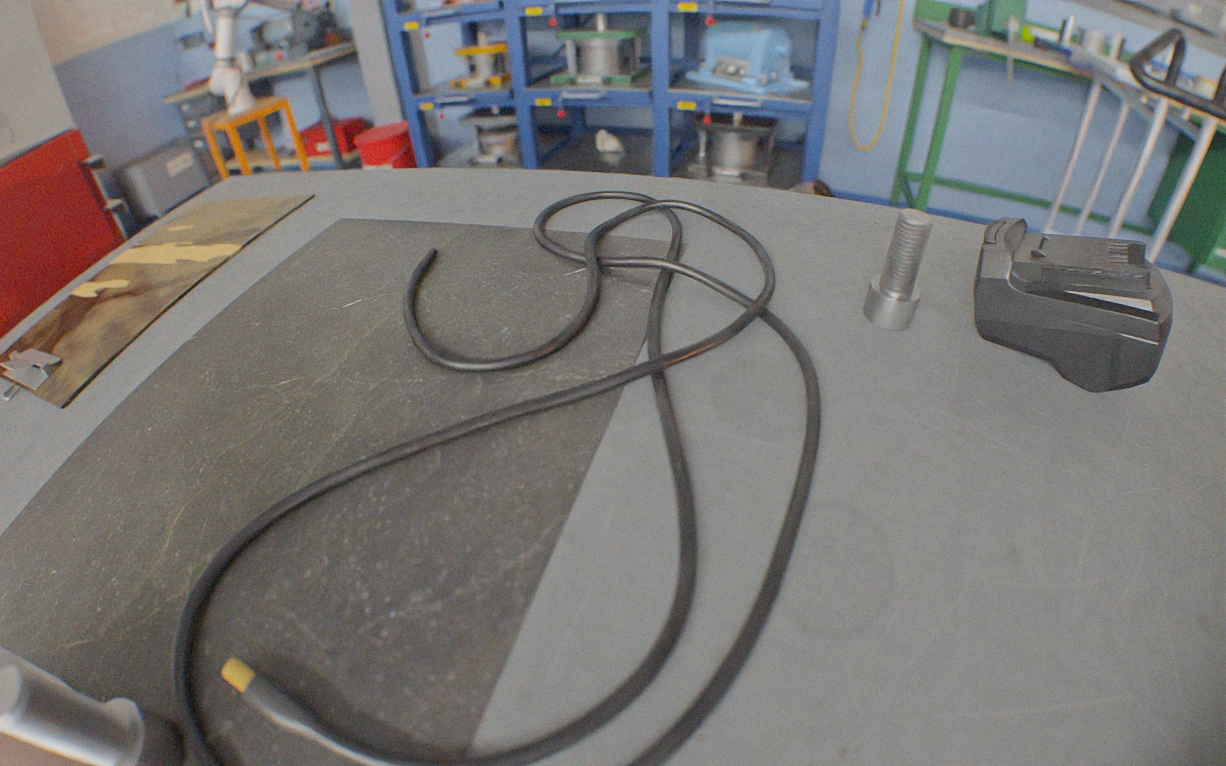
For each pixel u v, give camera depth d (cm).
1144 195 188.8
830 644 15.4
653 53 167.5
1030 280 24.3
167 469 20.2
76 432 21.8
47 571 14.8
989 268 24.8
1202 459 19.6
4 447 20.3
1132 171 81.5
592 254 31.6
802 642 15.5
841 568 17.5
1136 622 14.3
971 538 18.0
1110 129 177.4
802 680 14.6
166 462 20.5
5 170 33.4
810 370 24.5
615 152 224.5
